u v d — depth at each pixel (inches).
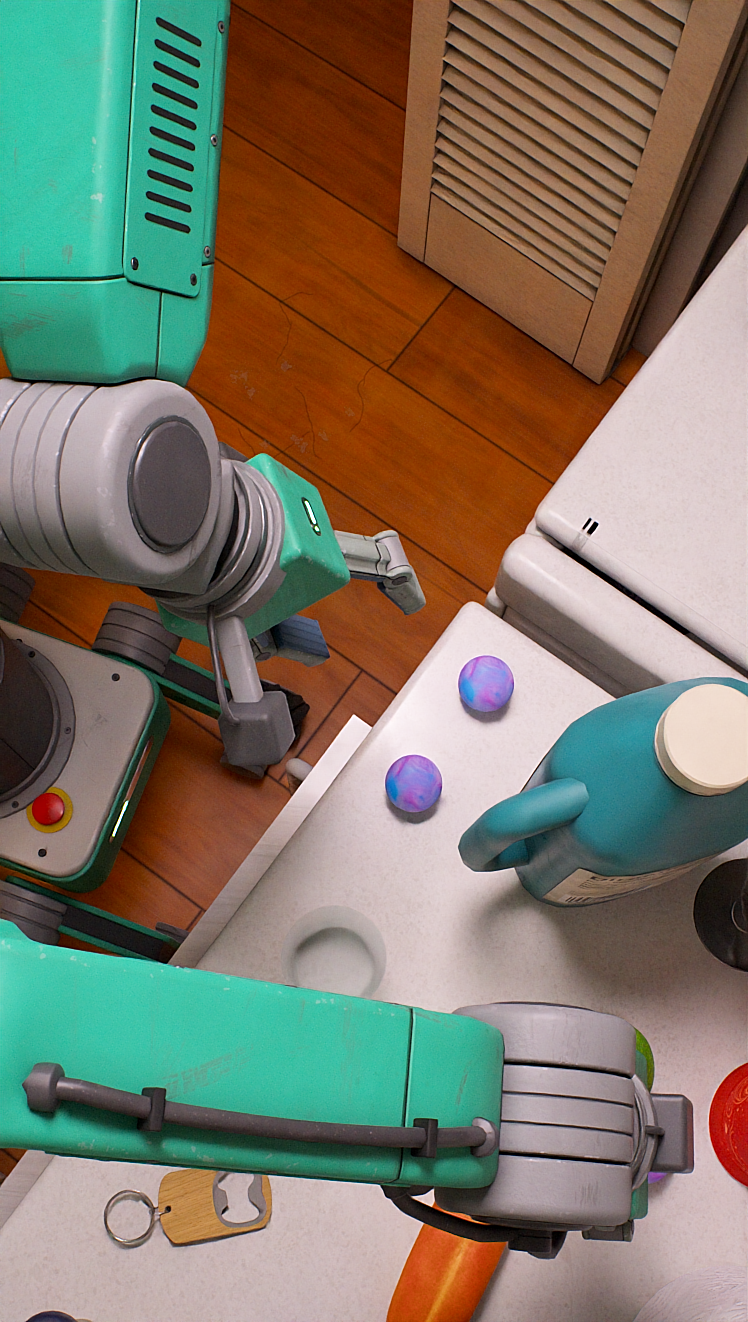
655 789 23.94
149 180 17.38
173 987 15.13
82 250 16.94
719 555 34.96
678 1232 30.96
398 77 81.11
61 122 16.85
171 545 18.45
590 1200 17.64
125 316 17.46
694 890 32.99
